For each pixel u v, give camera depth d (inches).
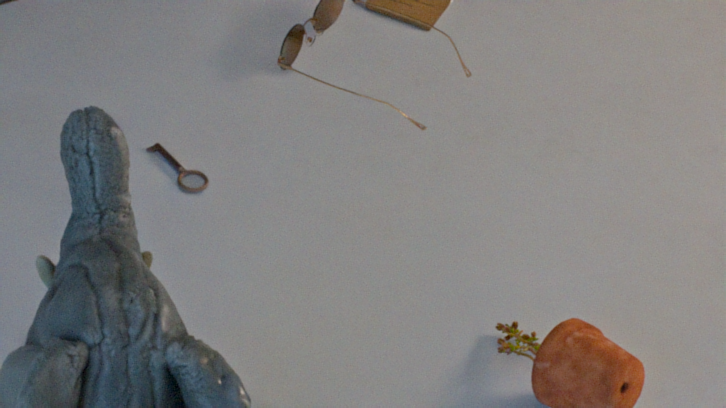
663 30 71.84
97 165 46.00
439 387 55.86
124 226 46.78
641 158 65.61
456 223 61.52
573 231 62.11
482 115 66.05
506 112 66.39
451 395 55.69
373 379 55.70
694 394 57.22
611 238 62.14
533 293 59.56
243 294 57.56
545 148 65.19
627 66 69.65
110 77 64.52
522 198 62.98
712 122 67.86
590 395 53.65
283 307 57.40
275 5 69.14
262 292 57.75
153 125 62.94
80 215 46.68
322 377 55.45
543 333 58.26
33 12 66.68
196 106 64.03
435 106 66.02
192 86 64.82
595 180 64.29
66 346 43.83
